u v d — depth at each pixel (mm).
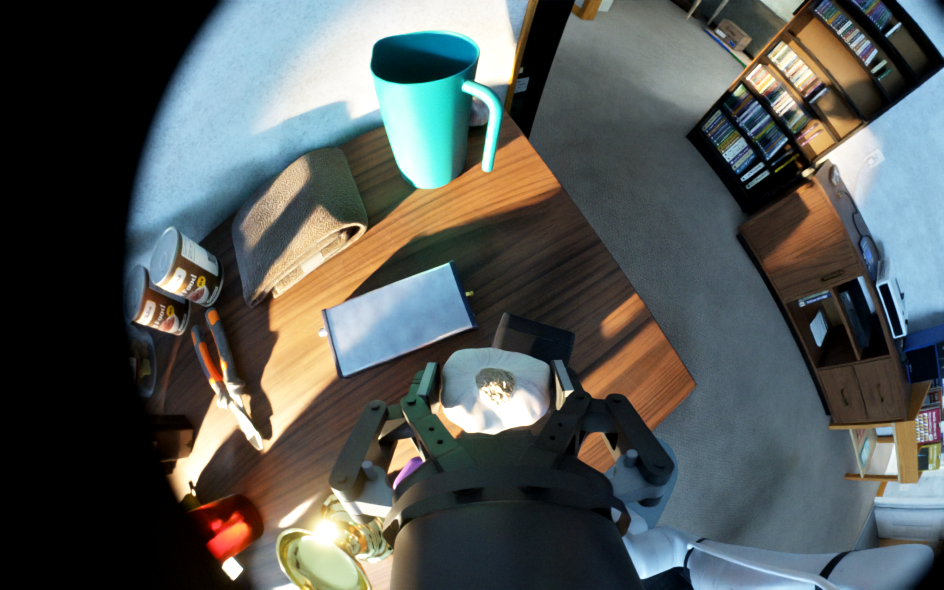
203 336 169
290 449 203
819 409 1437
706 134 1634
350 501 69
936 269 835
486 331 333
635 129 1565
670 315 1253
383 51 215
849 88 875
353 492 70
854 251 964
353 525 184
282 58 160
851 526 1288
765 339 1413
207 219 206
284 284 245
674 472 739
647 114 1657
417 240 336
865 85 792
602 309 387
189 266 143
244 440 174
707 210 1542
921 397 886
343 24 187
